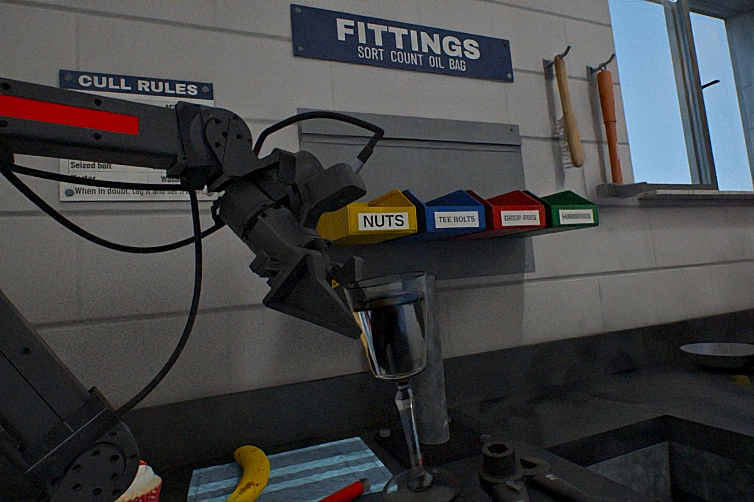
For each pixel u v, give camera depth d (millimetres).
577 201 805
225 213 438
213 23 752
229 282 707
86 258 638
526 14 1031
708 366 931
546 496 469
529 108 997
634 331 1010
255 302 718
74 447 322
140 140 383
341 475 551
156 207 681
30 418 316
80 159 390
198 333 681
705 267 1156
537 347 902
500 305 898
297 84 795
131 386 638
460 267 871
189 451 643
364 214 600
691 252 1143
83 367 620
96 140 364
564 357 925
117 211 661
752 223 1259
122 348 640
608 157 1072
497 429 683
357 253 794
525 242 940
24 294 605
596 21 1120
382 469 561
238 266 716
